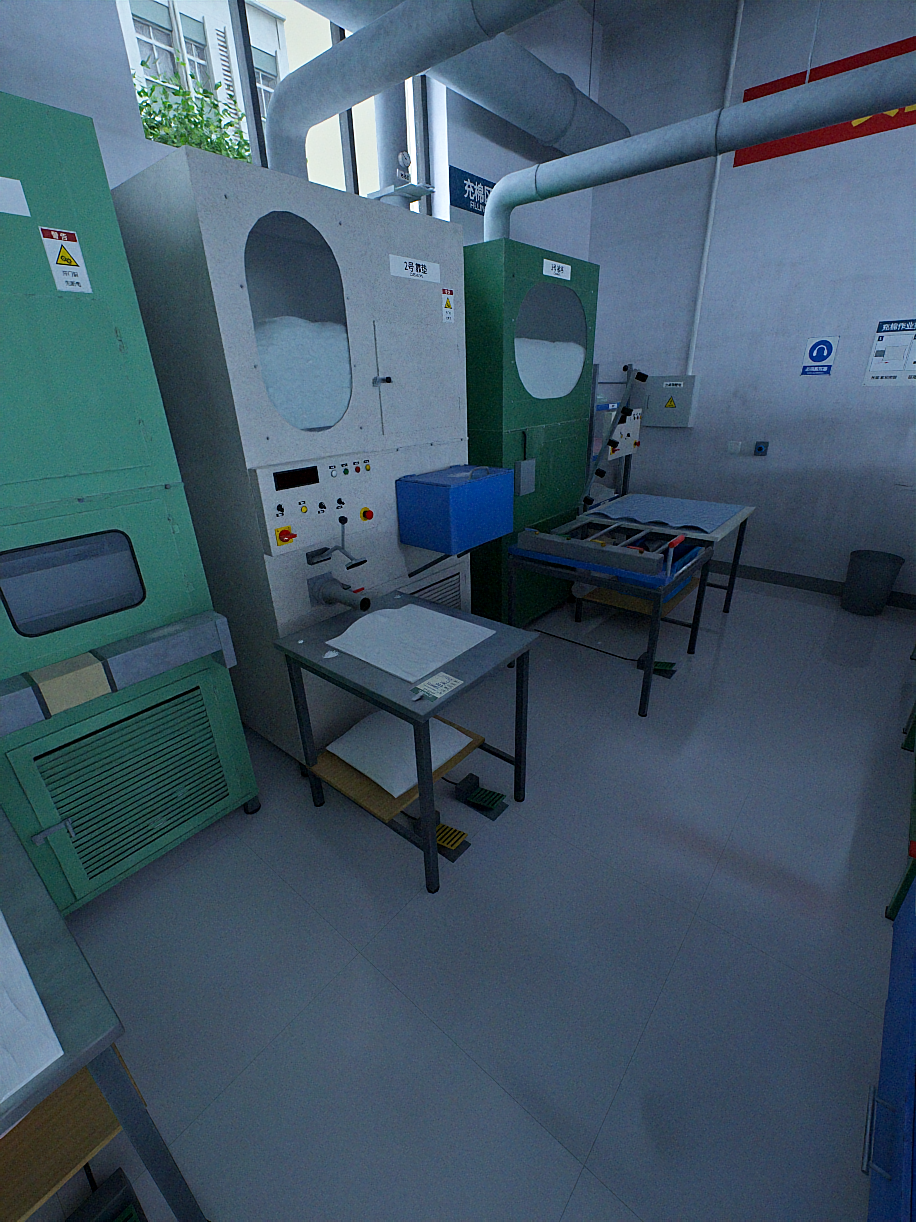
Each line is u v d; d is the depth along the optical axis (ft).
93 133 4.336
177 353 6.170
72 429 4.681
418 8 4.825
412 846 6.766
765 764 7.994
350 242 6.356
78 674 4.915
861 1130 4.140
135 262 6.079
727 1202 3.801
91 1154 3.603
